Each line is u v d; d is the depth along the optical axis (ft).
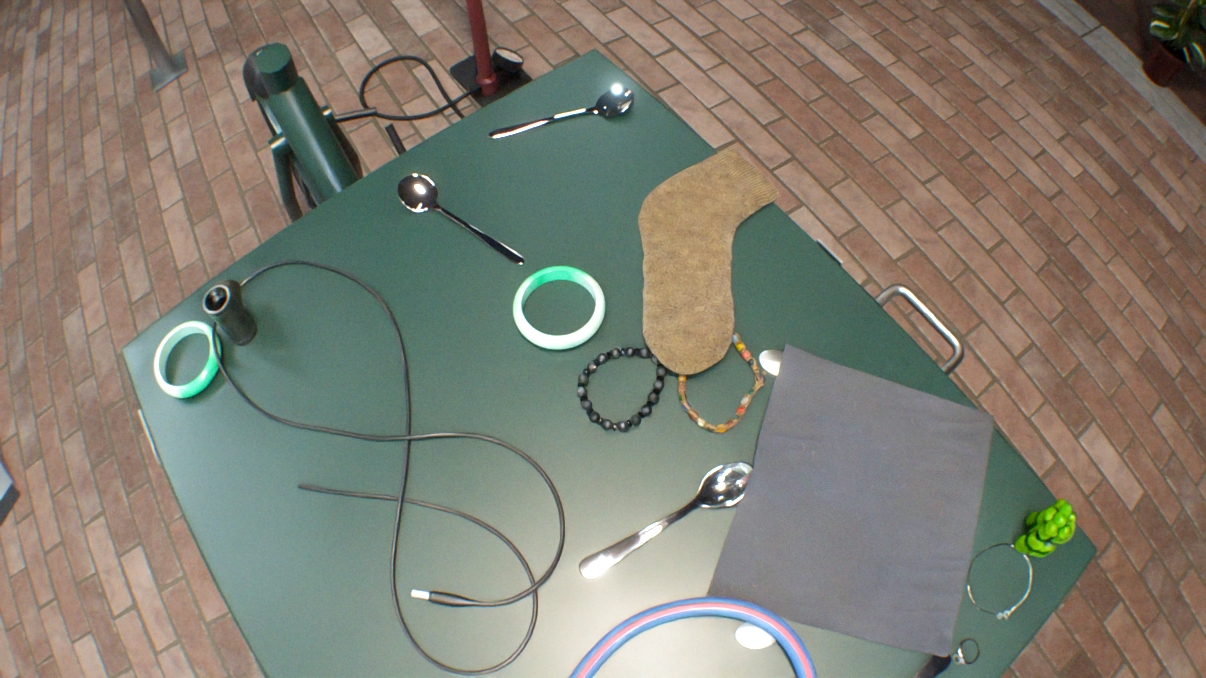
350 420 1.737
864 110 5.216
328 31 5.705
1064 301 4.451
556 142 2.139
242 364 1.806
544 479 1.673
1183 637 3.290
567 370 1.800
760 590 1.544
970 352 4.274
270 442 1.706
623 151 2.121
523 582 1.561
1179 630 3.316
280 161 2.806
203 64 5.621
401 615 1.519
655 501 1.649
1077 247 4.665
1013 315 4.399
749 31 5.610
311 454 1.694
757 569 1.567
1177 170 5.121
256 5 6.004
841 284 1.911
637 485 1.666
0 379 4.158
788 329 1.850
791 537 1.599
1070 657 3.342
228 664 3.374
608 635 1.472
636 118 2.183
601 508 1.642
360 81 5.378
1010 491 1.633
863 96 5.285
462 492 1.657
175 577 3.592
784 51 5.504
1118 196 4.920
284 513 1.622
